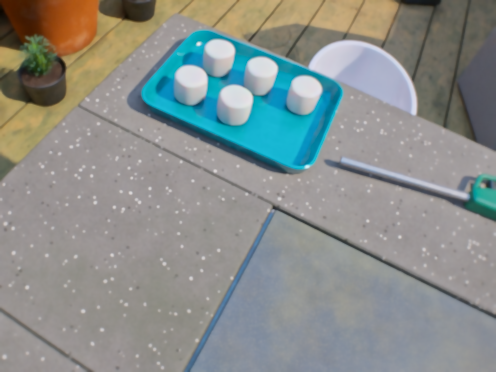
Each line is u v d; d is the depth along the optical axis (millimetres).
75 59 1365
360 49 842
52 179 383
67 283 329
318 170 419
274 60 487
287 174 413
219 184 398
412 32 1646
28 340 300
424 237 385
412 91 767
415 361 318
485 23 1760
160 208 377
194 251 357
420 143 454
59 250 345
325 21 1621
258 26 1556
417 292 353
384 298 348
